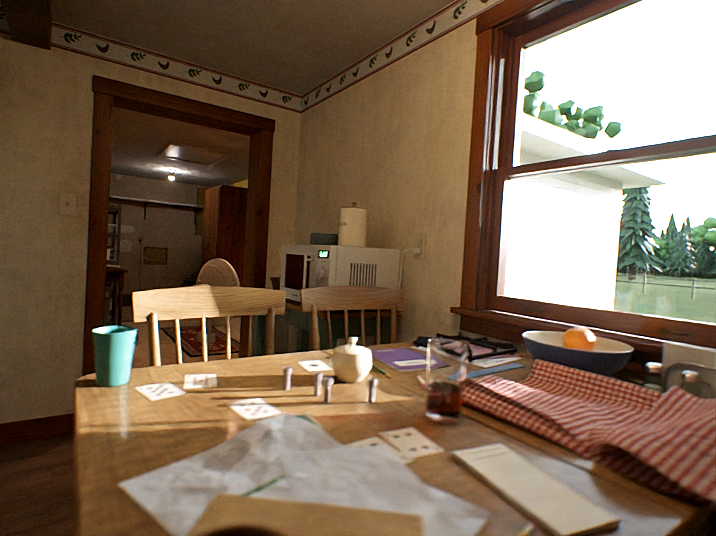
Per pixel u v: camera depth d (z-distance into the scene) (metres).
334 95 2.516
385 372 1.022
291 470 0.549
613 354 0.965
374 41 2.099
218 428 0.669
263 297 1.406
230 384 0.887
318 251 1.766
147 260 7.148
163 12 1.947
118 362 0.832
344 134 2.407
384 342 1.904
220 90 2.569
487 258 1.579
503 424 0.755
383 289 1.739
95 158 2.203
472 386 0.851
